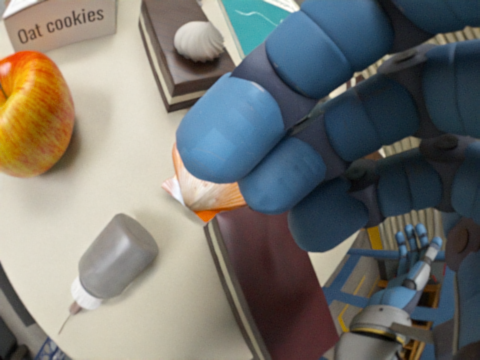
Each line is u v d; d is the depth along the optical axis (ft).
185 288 0.363
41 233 0.205
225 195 0.389
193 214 0.417
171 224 0.384
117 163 0.343
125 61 0.376
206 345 0.339
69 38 0.253
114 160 0.340
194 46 0.294
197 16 0.371
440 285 3.335
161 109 0.419
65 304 0.190
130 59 0.385
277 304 0.274
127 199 0.342
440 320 0.436
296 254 0.344
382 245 5.170
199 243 0.408
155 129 0.404
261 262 0.307
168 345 0.291
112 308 0.256
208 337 0.349
